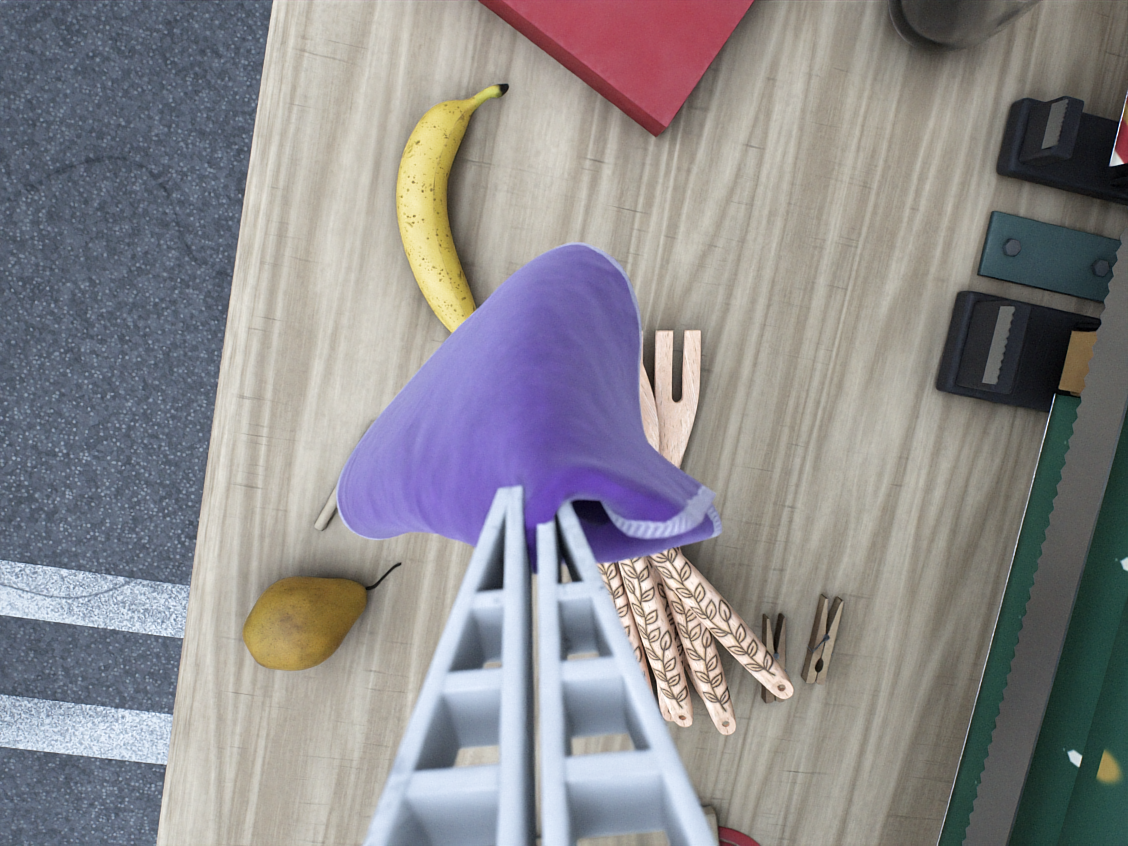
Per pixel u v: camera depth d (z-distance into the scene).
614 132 0.573
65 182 1.314
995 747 0.503
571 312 0.203
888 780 0.673
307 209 0.554
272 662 0.537
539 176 0.571
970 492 0.646
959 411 0.635
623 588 0.588
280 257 0.556
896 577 0.648
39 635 1.406
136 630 1.425
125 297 1.350
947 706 0.670
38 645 1.408
